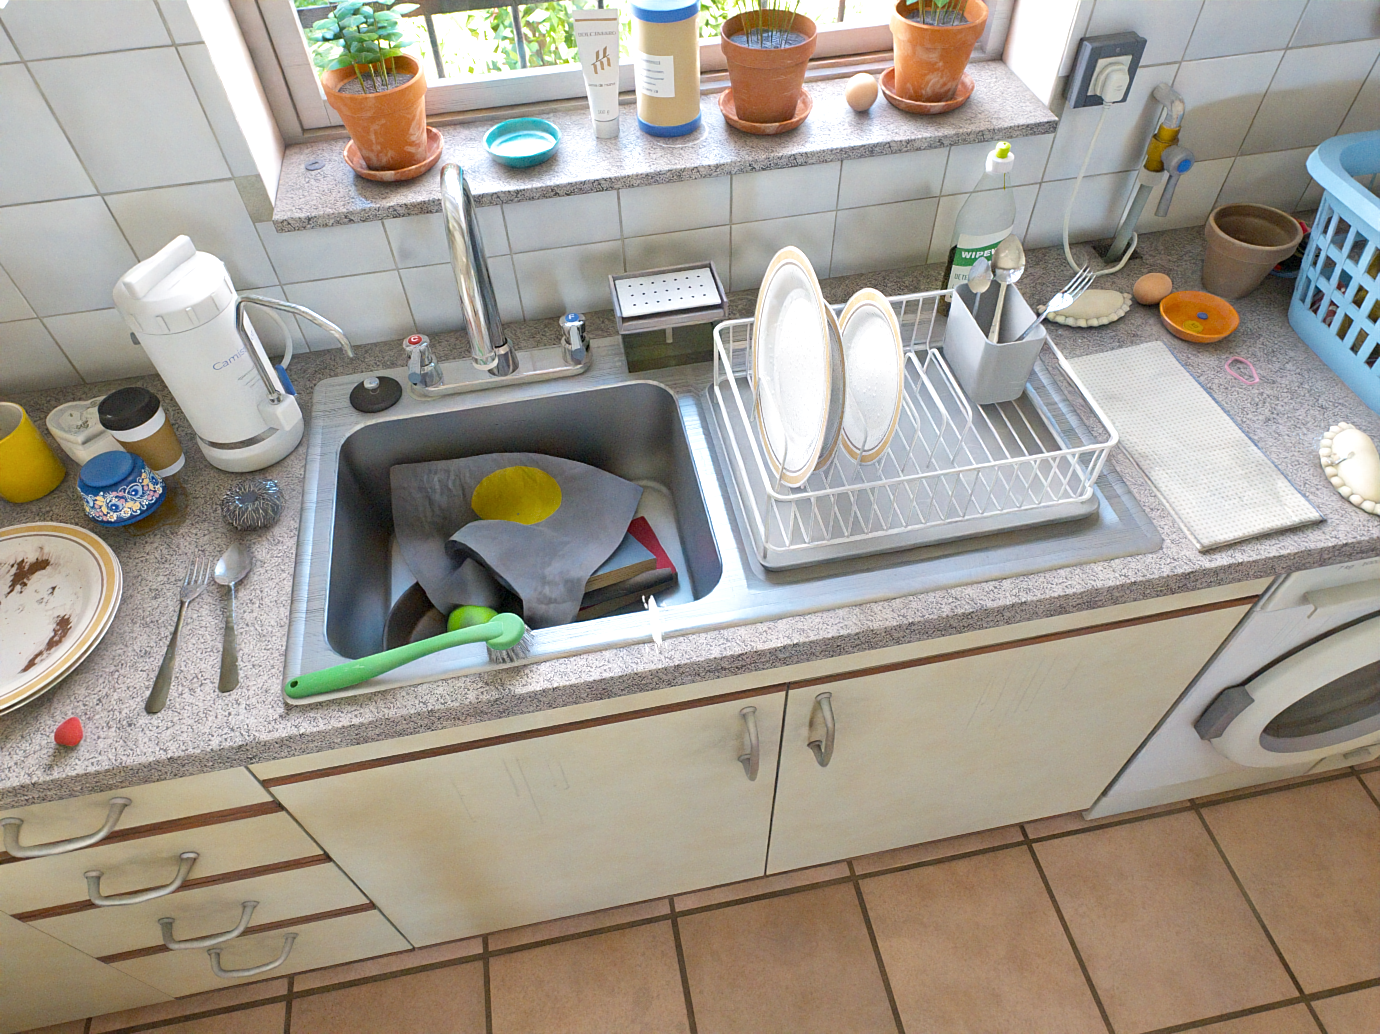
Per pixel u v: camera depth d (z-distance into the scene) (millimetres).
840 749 1213
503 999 1546
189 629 969
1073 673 1170
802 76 1132
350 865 1197
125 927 1211
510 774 1086
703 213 1215
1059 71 1162
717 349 1100
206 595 998
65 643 931
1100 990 1527
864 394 1033
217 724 896
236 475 1113
